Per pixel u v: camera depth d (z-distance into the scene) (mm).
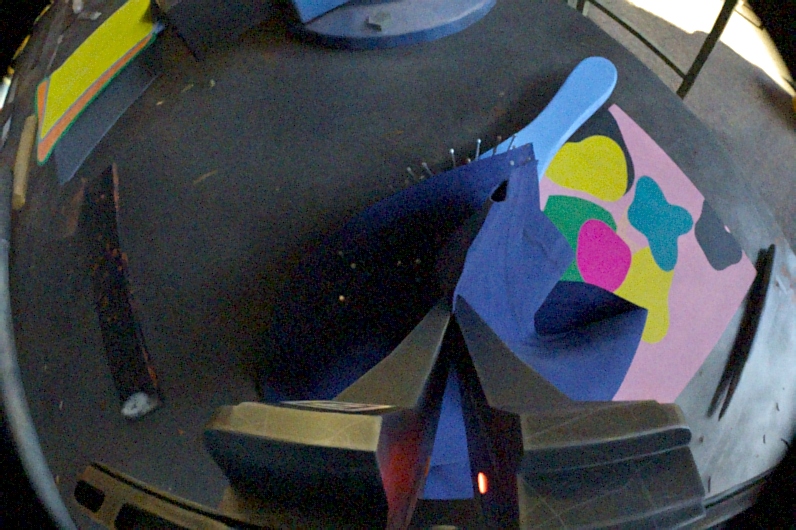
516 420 50
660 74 1223
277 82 254
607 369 134
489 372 80
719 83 1184
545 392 71
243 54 272
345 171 223
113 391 202
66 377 210
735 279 170
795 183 996
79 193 260
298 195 223
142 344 204
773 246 165
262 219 222
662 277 179
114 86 296
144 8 335
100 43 333
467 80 233
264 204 224
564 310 179
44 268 245
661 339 170
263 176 231
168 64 289
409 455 70
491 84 230
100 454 190
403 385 78
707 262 177
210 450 53
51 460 191
